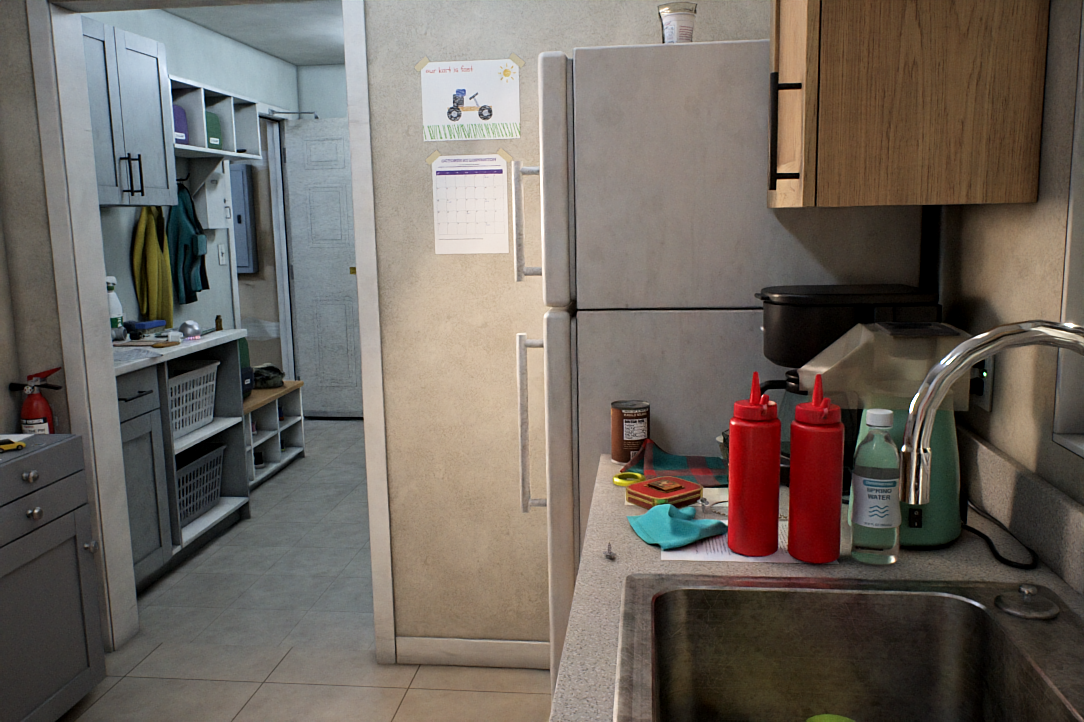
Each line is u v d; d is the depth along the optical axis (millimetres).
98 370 2873
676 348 1776
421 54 2547
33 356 2828
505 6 2500
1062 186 1190
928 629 1120
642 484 1514
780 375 1761
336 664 2841
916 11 1243
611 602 1112
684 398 1790
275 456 4972
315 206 6082
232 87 5294
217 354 4140
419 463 2738
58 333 2807
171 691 2699
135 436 3269
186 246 4610
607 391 1806
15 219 2764
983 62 1244
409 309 2666
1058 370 1204
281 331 6314
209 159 4725
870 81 1264
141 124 3777
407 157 2597
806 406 1210
